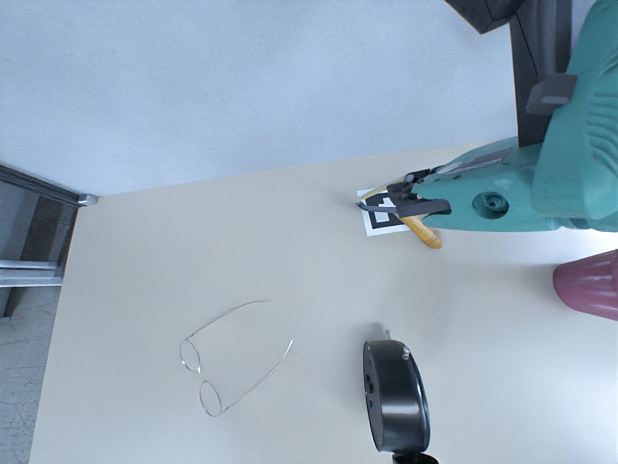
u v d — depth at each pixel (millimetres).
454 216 146
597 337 296
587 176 58
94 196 368
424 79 252
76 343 297
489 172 115
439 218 161
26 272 895
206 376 285
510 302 313
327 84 240
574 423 263
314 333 302
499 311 310
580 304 284
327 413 271
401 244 344
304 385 281
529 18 84
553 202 67
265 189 377
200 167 348
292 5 164
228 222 358
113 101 213
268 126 288
